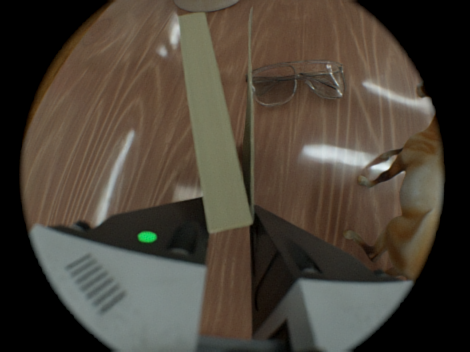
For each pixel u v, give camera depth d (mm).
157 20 322
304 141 242
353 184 224
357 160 232
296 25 302
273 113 255
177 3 319
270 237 66
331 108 254
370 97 257
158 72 284
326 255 60
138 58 295
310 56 281
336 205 219
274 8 317
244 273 203
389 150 234
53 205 233
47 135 265
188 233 59
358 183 224
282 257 55
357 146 237
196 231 60
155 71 285
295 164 234
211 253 211
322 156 236
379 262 198
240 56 285
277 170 233
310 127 247
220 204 61
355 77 268
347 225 212
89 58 306
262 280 66
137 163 244
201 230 60
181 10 327
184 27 84
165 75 281
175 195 230
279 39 293
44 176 245
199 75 75
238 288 199
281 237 68
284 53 284
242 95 265
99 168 244
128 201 230
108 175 241
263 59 282
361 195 220
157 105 266
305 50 285
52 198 236
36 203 235
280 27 301
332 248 67
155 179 237
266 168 234
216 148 66
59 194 237
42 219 228
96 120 266
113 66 294
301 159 236
